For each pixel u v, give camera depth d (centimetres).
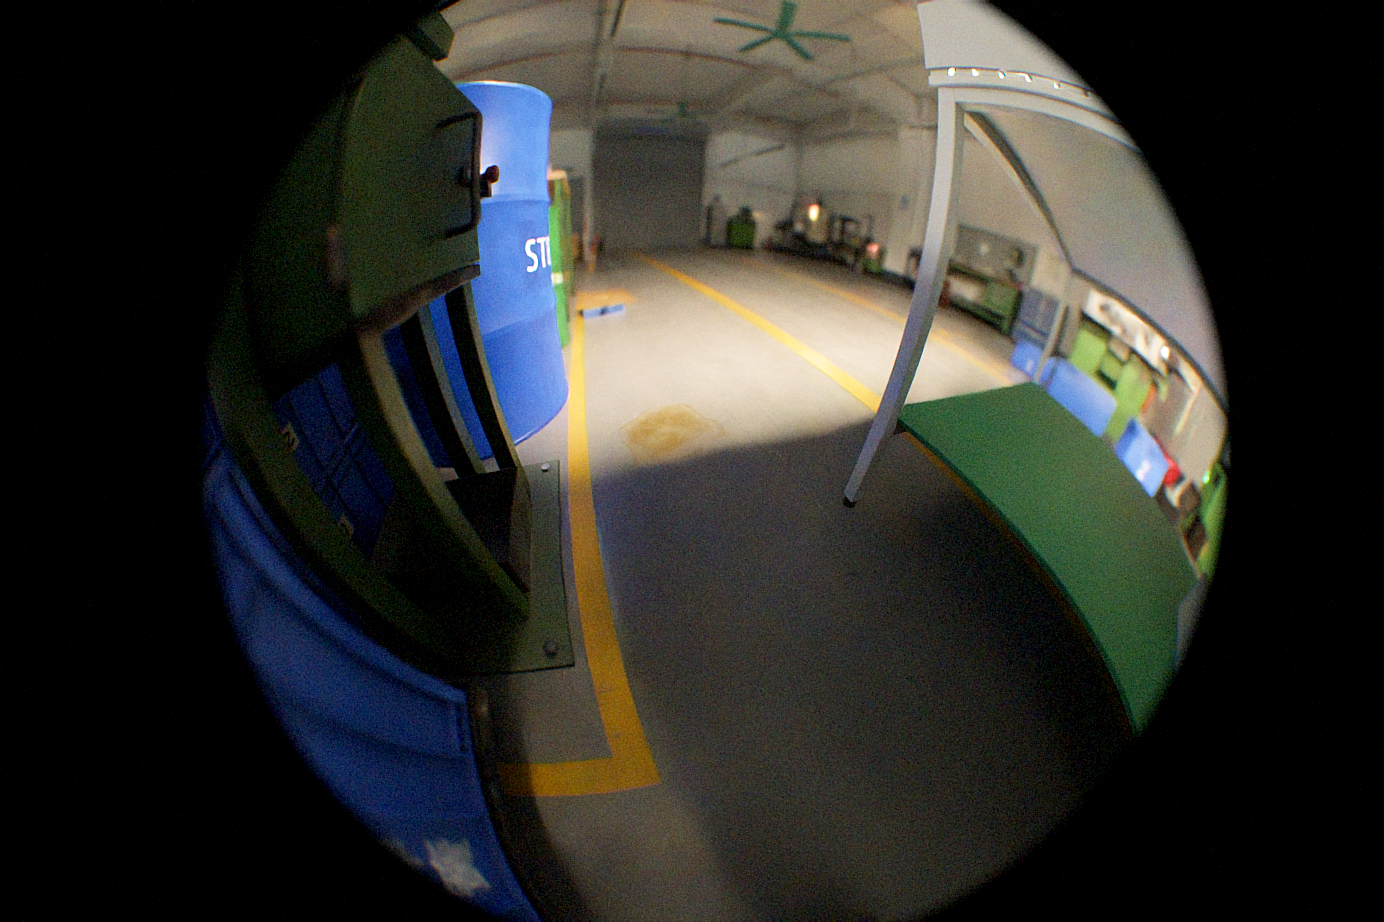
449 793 7.7
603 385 98.0
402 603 21.8
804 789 22.7
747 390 100.0
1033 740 16.0
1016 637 34.5
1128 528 24.5
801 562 52.3
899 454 78.6
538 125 39.4
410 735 8.9
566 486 62.8
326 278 6.5
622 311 169.2
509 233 48.1
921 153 344.0
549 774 21.5
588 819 17.4
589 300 194.7
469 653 31.4
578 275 303.7
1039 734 16.3
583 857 11.9
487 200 38.9
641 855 14.0
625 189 637.4
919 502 64.4
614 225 690.0
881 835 14.0
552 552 48.7
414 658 26.9
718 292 223.4
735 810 20.8
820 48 189.5
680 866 13.1
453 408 47.7
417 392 49.8
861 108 409.1
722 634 41.7
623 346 125.5
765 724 30.9
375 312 12.5
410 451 19.2
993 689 28.1
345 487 32.8
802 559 52.8
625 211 676.5
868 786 21.5
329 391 28.9
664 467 69.7
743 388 100.9
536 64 211.5
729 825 18.9
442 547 25.0
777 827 18.3
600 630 40.3
